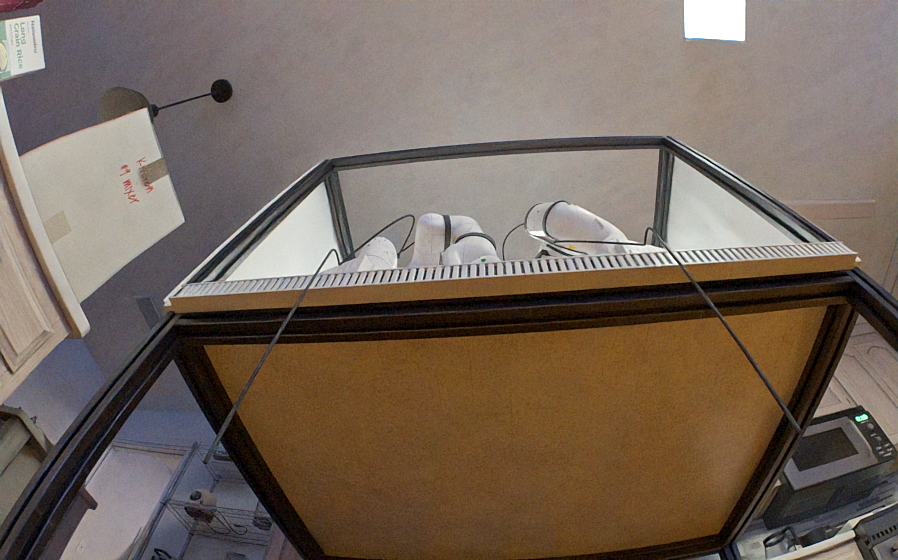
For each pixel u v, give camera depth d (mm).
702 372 707
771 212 817
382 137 2024
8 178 518
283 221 1175
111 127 793
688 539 1022
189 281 737
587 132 1988
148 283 2470
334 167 1465
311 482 893
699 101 1879
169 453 2758
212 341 640
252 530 2170
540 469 840
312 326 617
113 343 2756
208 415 733
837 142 1908
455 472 849
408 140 2030
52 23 1602
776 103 1845
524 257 2327
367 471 858
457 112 1961
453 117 1973
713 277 581
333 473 869
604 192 2134
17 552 260
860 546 1091
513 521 946
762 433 798
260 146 2041
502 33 1776
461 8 1725
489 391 731
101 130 762
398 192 2162
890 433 1726
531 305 594
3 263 504
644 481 867
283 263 1158
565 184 2121
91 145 733
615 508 921
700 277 582
